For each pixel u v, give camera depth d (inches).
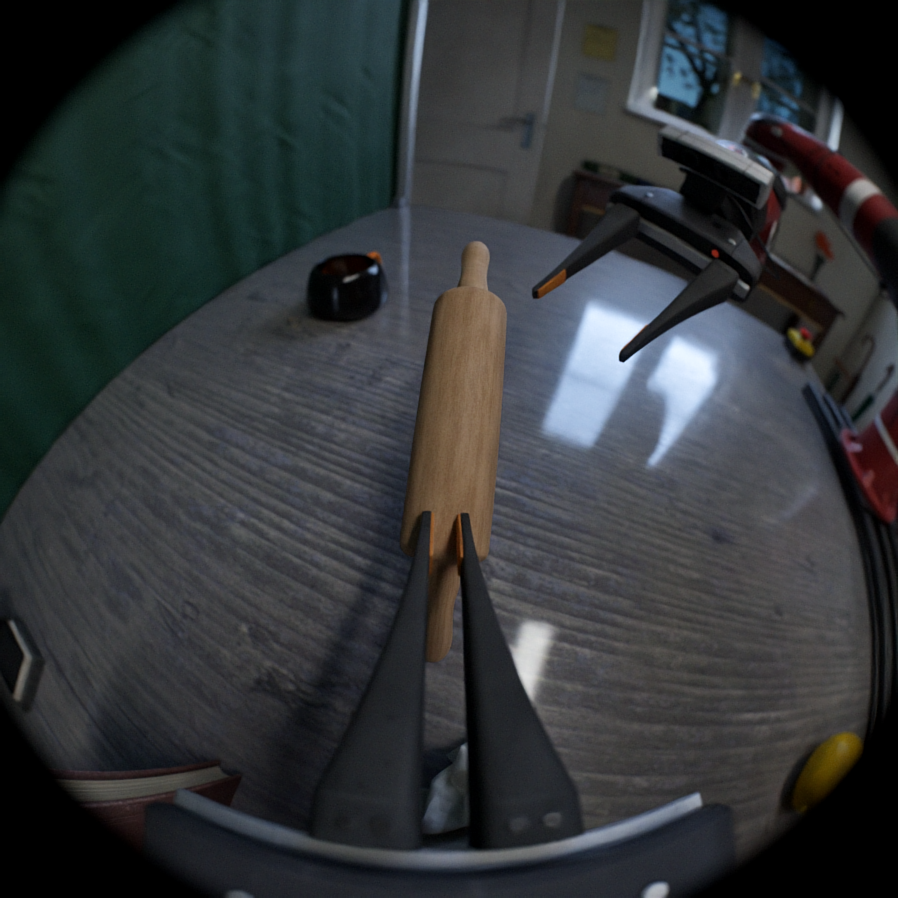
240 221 17.95
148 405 12.48
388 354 15.58
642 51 28.28
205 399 12.97
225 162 14.06
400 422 12.98
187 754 4.84
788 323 49.45
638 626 8.58
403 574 9.36
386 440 12.38
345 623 8.28
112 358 12.97
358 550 9.69
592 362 16.74
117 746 4.00
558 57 34.46
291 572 8.99
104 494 9.33
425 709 7.01
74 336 10.19
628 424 14.05
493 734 2.41
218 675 6.66
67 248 7.62
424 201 60.88
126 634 6.52
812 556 9.86
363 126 23.46
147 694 5.59
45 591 6.08
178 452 11.09
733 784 4.44
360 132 23.71
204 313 17.64
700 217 7.06
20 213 3.96
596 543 10.38
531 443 12.86
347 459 11.71
